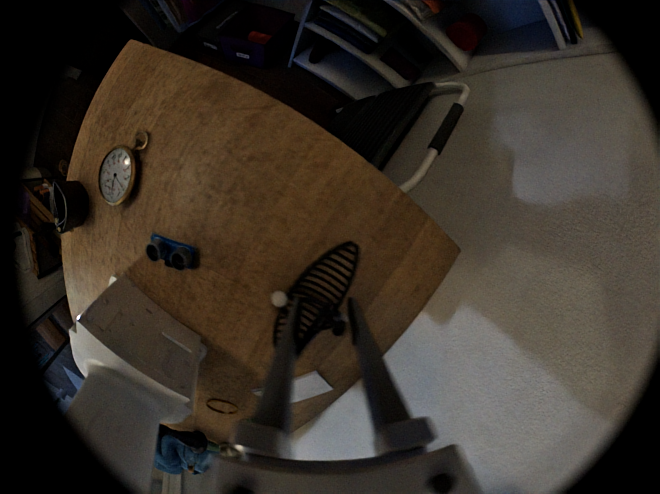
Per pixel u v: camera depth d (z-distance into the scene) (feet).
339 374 0.741
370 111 1.746
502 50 0.741
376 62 1.789
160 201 0.331
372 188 0.519
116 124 0.186
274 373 0.218
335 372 0.727
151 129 0.254
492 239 0.643
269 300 0.521
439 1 0.546
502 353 0.420
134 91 0.177
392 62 1.715
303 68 2.585
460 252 0.752
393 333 0.753
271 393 0.185
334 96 2.992
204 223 0.397
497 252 0.604
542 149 0.503
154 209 0.328
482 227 0.703
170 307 0.412
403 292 0.686
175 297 0.412
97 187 0.209
